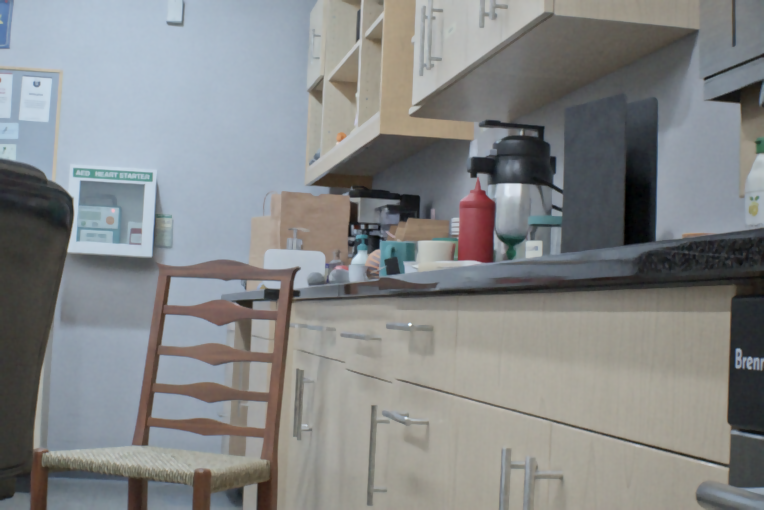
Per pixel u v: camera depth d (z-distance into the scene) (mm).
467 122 4237
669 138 2637
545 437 1464
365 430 2644
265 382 4091
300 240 4184
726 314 1027
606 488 1262
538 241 2463
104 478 5870
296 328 3871
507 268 1548
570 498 1364
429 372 2059
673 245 1064
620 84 2936
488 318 1738
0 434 2354
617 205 1912
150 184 5848
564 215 2066
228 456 3168
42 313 2432
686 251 1037
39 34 6022
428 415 2046
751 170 1948
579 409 1359
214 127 6100
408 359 2221
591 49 2760
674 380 1120
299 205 4534
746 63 2088
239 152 6106
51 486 5624
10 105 5960
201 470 2780
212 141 6093
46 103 5985
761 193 1907
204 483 2775
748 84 2056
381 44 4697
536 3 2518
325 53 5616
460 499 1815
